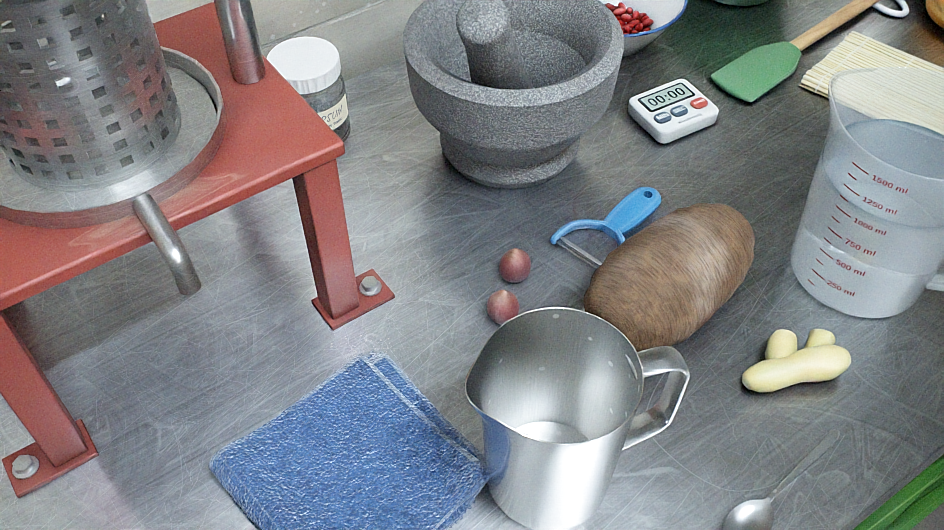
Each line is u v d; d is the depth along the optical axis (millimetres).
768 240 797
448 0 818
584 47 825
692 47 981
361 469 641
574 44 839
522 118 735
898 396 692
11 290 531
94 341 731
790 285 764
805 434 671
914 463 655
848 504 635
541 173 828
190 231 809
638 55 972
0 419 684
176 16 710
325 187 632
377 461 645
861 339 727
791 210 821
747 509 629
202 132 615
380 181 849
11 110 530
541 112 732
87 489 646
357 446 653
